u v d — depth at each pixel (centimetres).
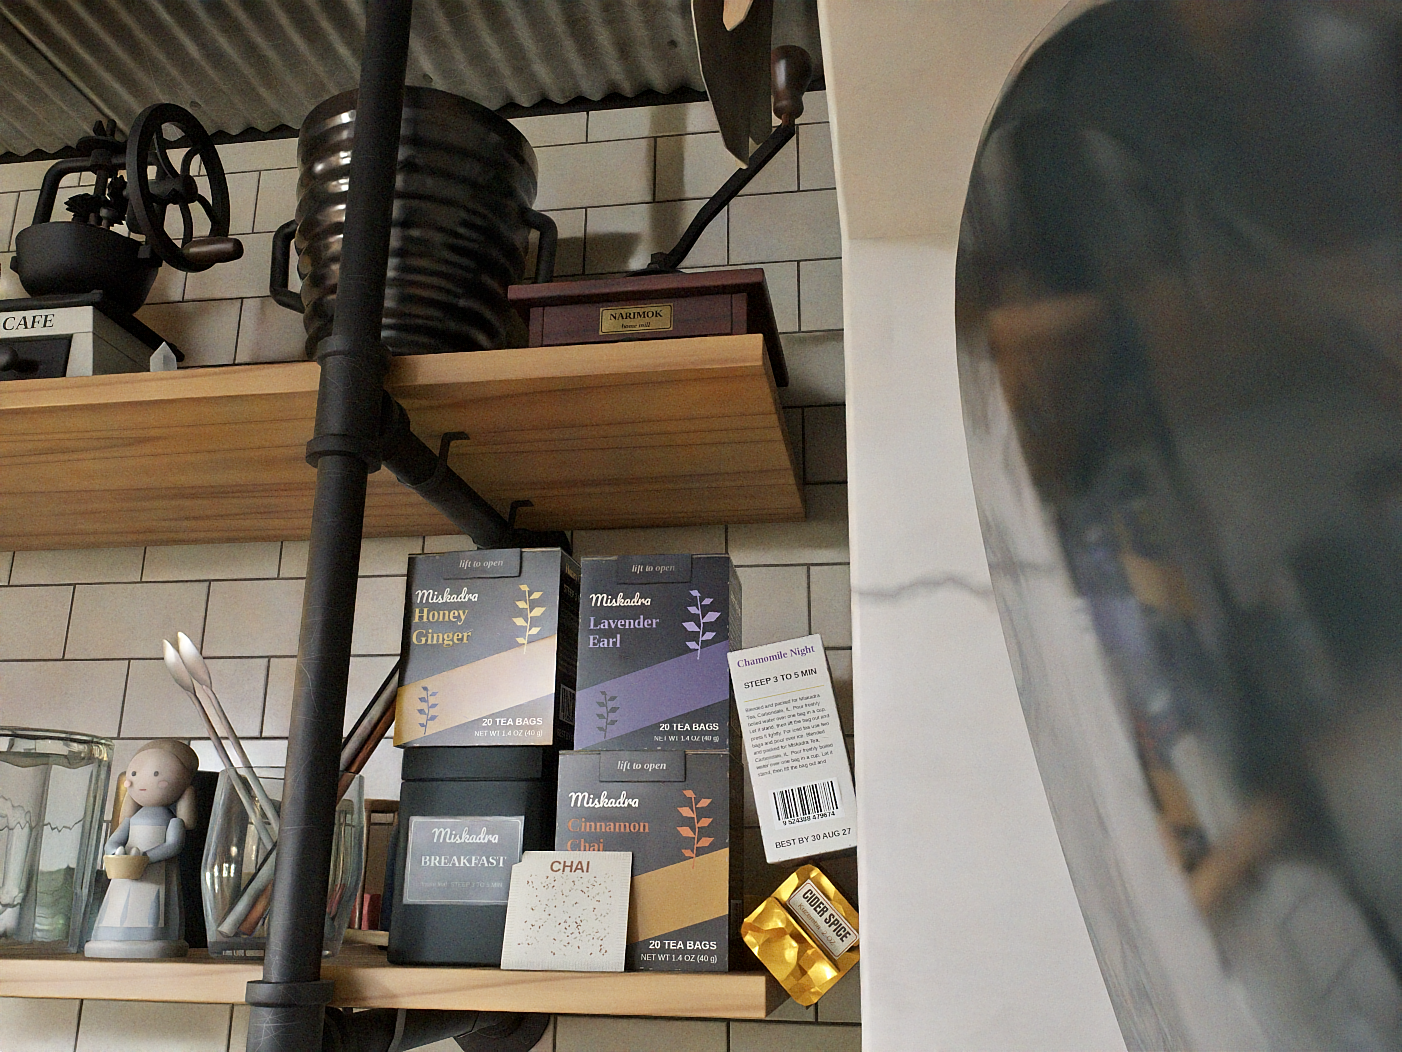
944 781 33.6
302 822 59.9
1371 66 6.2
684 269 103.4
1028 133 10.5
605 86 107.9
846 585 93.1
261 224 112.0
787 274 101.6
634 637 65.7
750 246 102.9
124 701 100.5
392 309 83.6
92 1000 93.6
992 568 20.4
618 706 64.7
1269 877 9.7
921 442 36.5
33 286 84.1
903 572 35.4
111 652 101.9
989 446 17.1
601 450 80.0
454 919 62.4
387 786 94.5
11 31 102.0
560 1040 87.0
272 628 100.1
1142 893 15.3
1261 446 7.3
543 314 80.1
